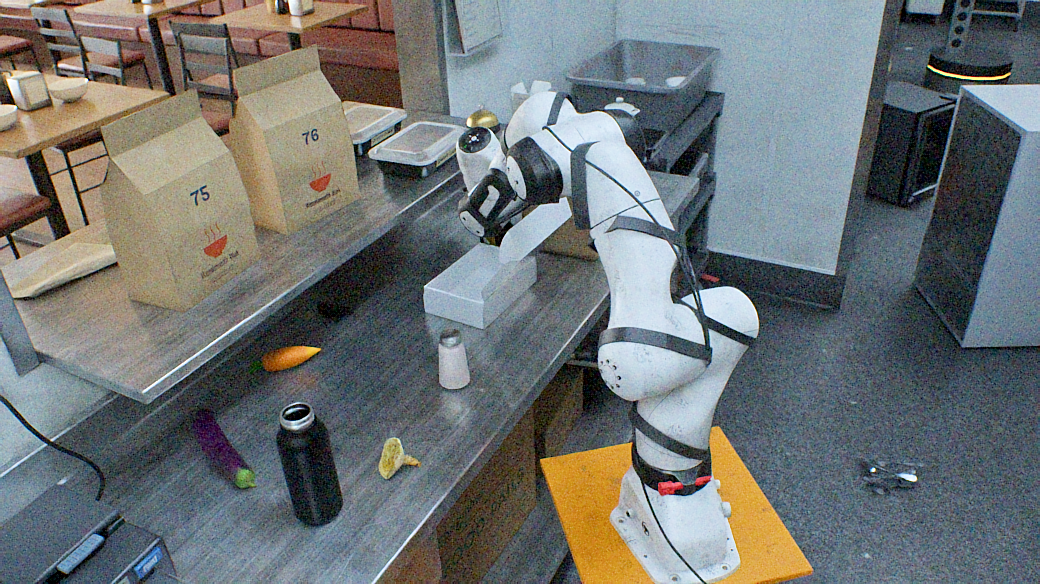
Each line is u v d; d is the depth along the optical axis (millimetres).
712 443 1427
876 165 4012
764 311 3218
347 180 1636
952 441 2534
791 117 2936
